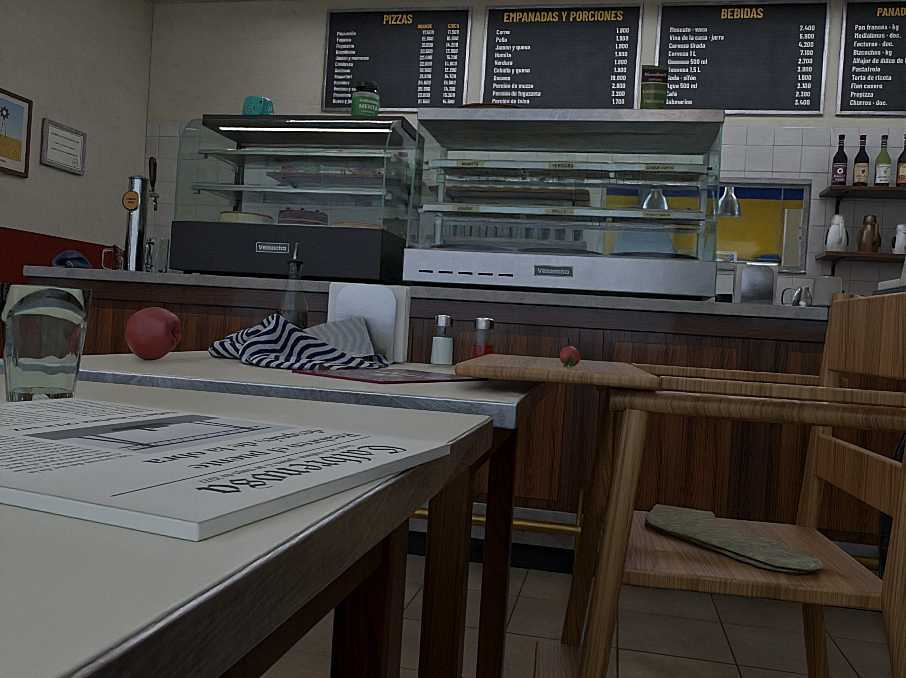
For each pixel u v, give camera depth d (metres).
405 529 0.565
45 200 4.429
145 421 0.426
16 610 0.172
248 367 0.993
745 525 1.089
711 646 2.090
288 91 5.112
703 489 2.507
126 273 2.882
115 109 4.981
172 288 2.872
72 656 0.151
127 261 3.173
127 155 5.130
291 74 5.108
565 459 2.601
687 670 1.928
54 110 4.454
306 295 2.768
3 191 4.126
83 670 0.149
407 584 2.433
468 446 0.517
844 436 2.425
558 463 2.599
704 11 4.584
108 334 2.932
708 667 1.954
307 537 0.252
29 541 0.221
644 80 2.859
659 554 0.915
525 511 2.615
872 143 4.410
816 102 4.461
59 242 4.561
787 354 2.459
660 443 2.534
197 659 0.188
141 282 2.888
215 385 0.797
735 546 0.919
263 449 0.361
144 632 0.168
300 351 1.113
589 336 2.576
